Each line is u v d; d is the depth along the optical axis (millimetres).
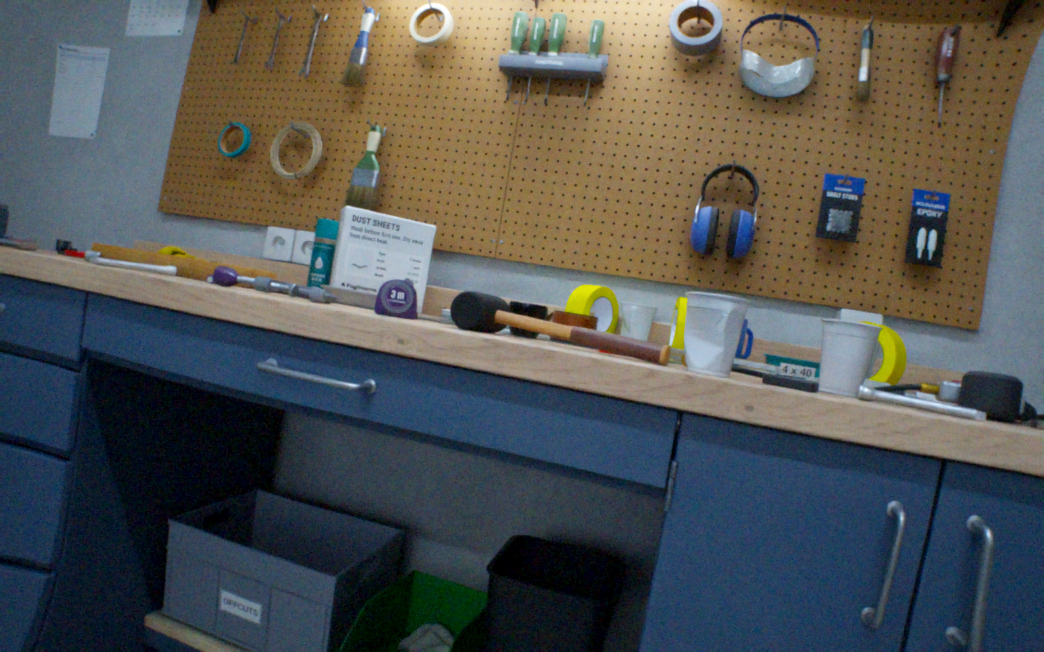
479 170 1465
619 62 1385
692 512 722
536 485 1431
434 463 1499
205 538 1191
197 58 1707
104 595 1099
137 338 948
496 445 787
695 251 1330
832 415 671
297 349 867
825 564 681
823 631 678
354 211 1280
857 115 1250
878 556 666
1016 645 629
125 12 1825
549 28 1431
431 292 1465
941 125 1203
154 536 1206
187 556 1197
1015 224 1183
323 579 1128
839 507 680
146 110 1783
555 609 1041
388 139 1531
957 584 642
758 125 1303
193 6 1752
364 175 1475
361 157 1549
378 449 1539
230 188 1653
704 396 707
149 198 1763
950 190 1197
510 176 1445
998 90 1177
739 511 708
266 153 1625
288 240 1572
